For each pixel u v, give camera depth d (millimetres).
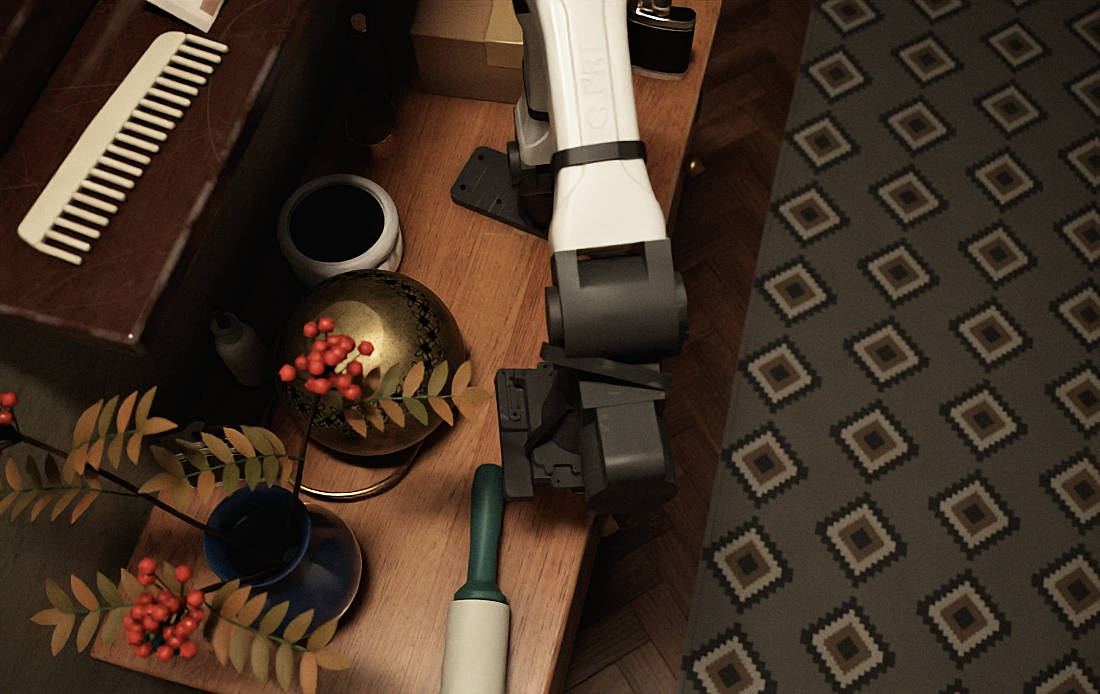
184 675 814
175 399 916
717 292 1905
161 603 529
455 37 988
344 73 1133
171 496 878
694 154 2043
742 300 1899
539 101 772
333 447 829
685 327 592
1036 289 1907
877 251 1940
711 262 1934
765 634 1628
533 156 839
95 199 564
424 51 1011
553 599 842
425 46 1005
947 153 2040
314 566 734
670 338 579
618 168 567
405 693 809
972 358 1843
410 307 810
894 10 2204
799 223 1966
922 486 1737
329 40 1071
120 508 863
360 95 1026
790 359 1839
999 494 1732
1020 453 1765
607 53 566
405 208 1008
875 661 1611
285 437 902
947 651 1619
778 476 1743
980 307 1888
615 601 1654
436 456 895
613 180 567
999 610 1647
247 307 958
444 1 1006
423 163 1032
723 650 1617
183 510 873
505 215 993
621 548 1692
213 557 698
